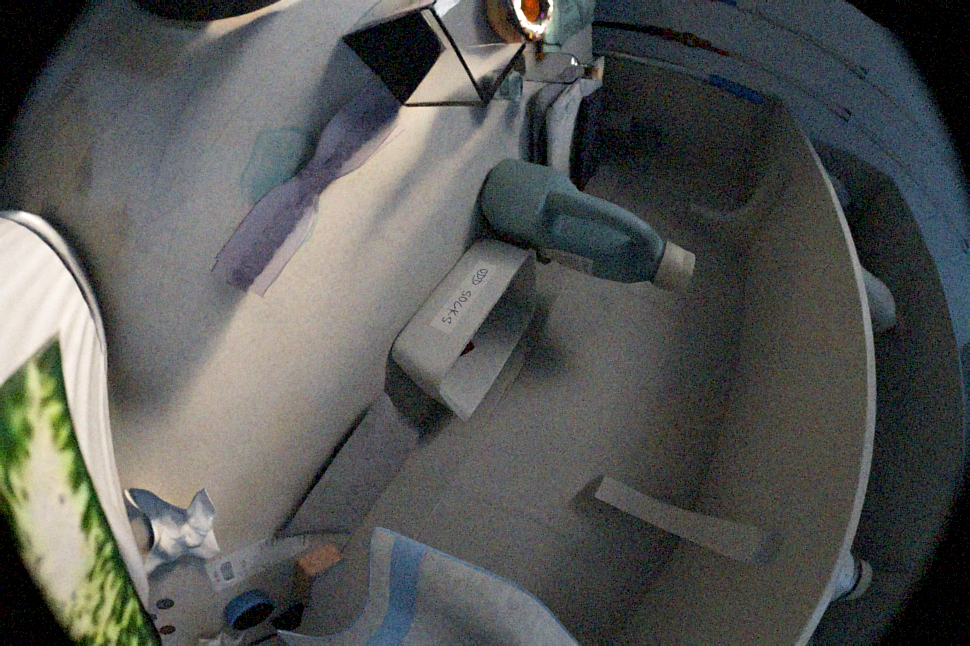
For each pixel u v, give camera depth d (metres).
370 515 0.403
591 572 0.322
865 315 0.118
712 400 0.390
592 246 0.321
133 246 0.075
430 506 0.396
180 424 0.125
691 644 0.133
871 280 0.158
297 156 0.141
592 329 0.492
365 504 0.292
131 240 0.073
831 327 0.170
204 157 0.093
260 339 0.170
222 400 0.153
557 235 0.332
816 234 0.219
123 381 0.084
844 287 0.154
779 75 0.260
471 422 0.445
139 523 0.088
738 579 0.148
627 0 0.360
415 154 0.222
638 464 0.380
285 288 0.175
